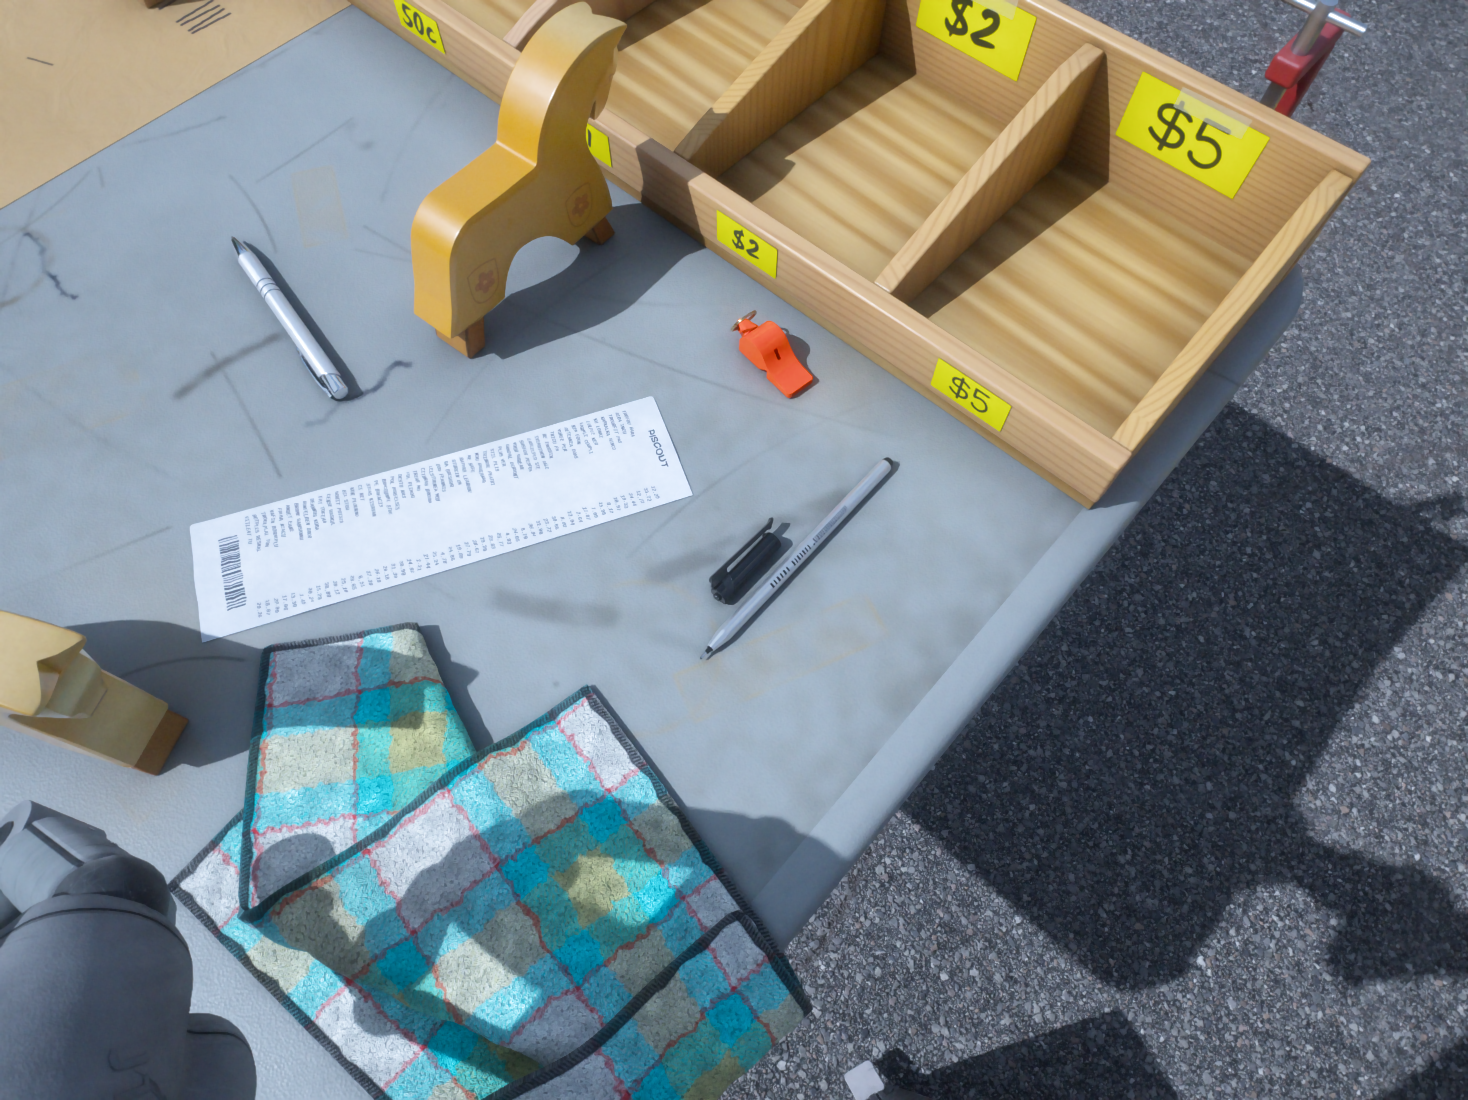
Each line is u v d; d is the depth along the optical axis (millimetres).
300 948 368
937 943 1072
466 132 597
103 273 541
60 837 235
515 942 365
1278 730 1189
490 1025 350
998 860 1114
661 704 429
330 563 459
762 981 373
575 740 418
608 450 489
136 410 499
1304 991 1054
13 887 230
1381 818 1140
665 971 364
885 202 556
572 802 404
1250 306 453
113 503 474
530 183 472
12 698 304
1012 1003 1045
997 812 1139
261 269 532
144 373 510
